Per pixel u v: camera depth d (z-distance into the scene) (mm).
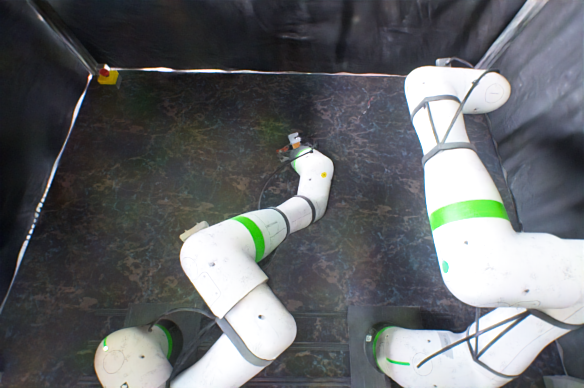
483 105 657
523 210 1092
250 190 1137
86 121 1249
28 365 888
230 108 1293
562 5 950
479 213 462
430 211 535
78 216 1080
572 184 906
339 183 1157
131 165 1169
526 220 1086
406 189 1153
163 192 1126
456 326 958
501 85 638
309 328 946
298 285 999
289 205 816
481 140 1254
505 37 1141
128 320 921
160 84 1340
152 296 975
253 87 1344
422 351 688
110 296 972
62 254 1023
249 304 518
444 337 722
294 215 793
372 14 1101
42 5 1037
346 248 1054
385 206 1122
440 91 611
